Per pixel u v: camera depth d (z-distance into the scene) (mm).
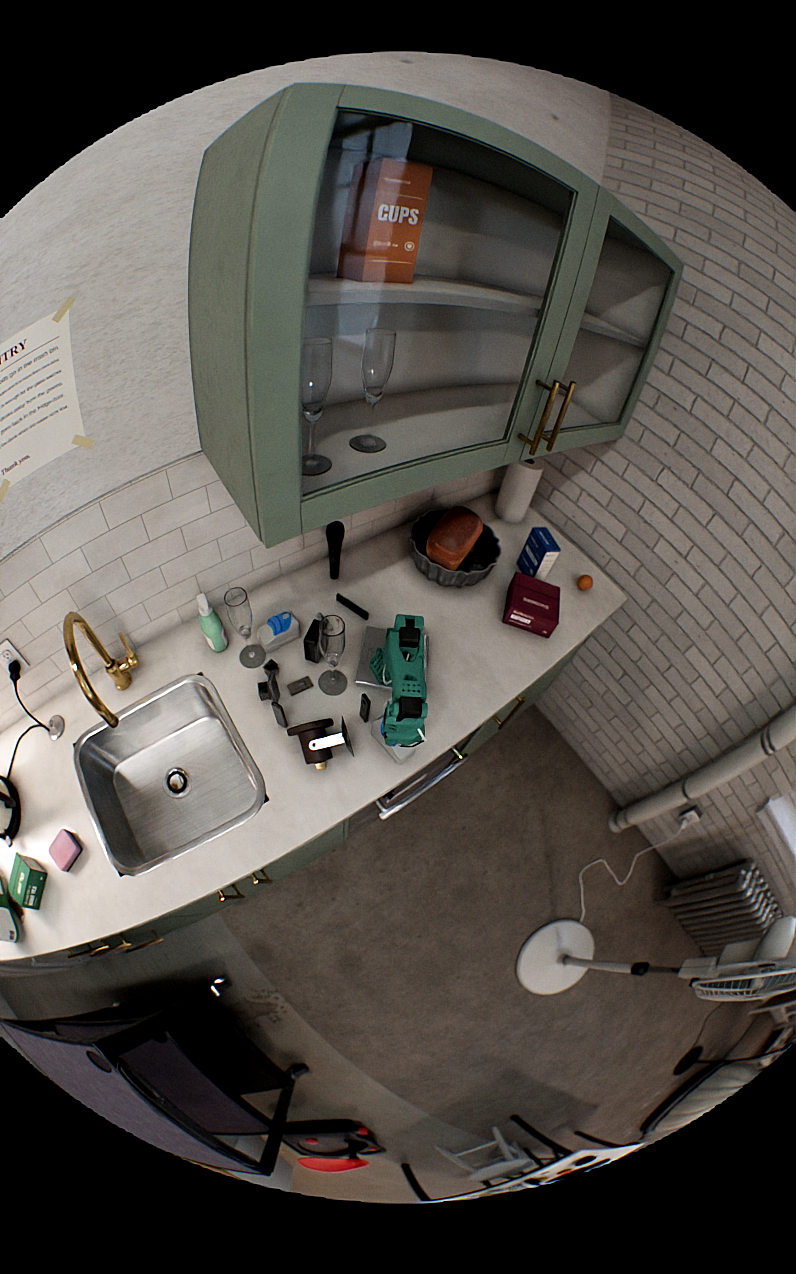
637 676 1392
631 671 1410
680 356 717
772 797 904
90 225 152
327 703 902
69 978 699
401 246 377
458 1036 992
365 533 1193
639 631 1312
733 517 831
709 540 936
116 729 797
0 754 616
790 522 656
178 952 1060
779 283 243
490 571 1208
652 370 823
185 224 284
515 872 1503
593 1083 662
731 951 435
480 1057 906
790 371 424
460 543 987
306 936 1245
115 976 851
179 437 624
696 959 530
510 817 1656
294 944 1213
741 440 696
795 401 465
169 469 648
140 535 701
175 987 937
